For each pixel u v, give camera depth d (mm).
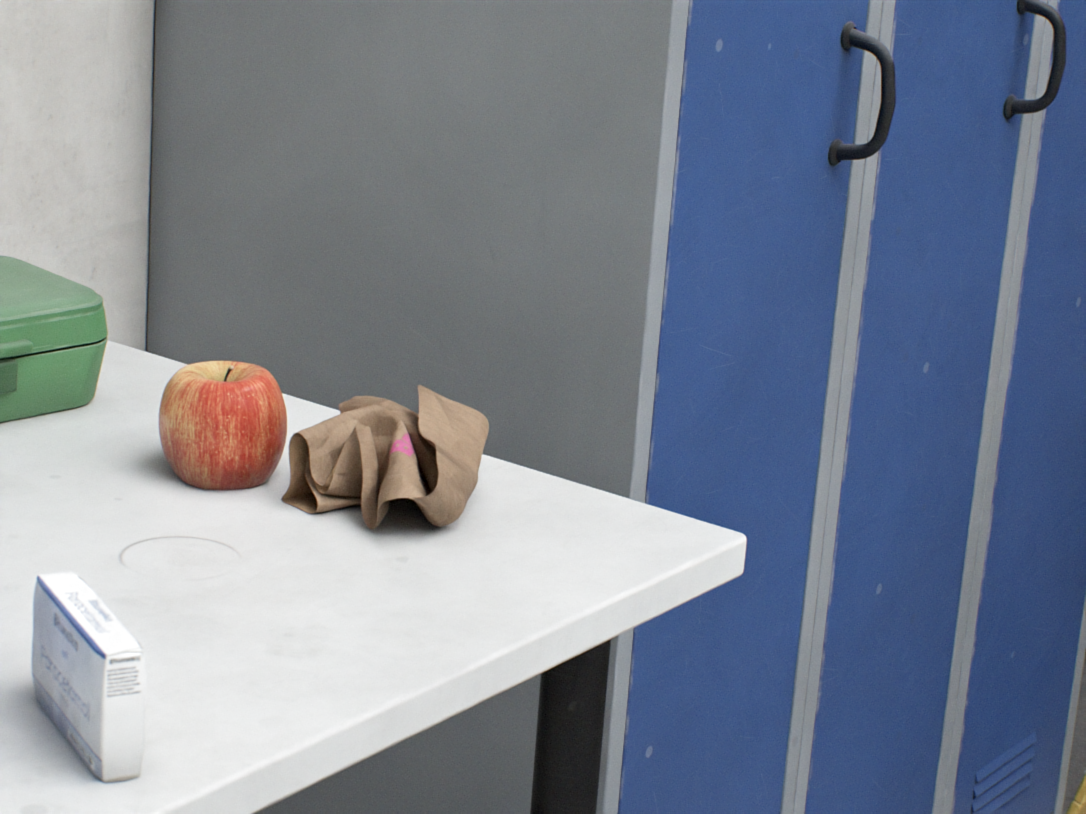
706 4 1799
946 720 2440
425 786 2050
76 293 1641
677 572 1464
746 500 2016
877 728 2317
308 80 1970
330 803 2116
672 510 1926
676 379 1886
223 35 2010
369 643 1330
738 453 1988
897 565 2270
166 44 2048
